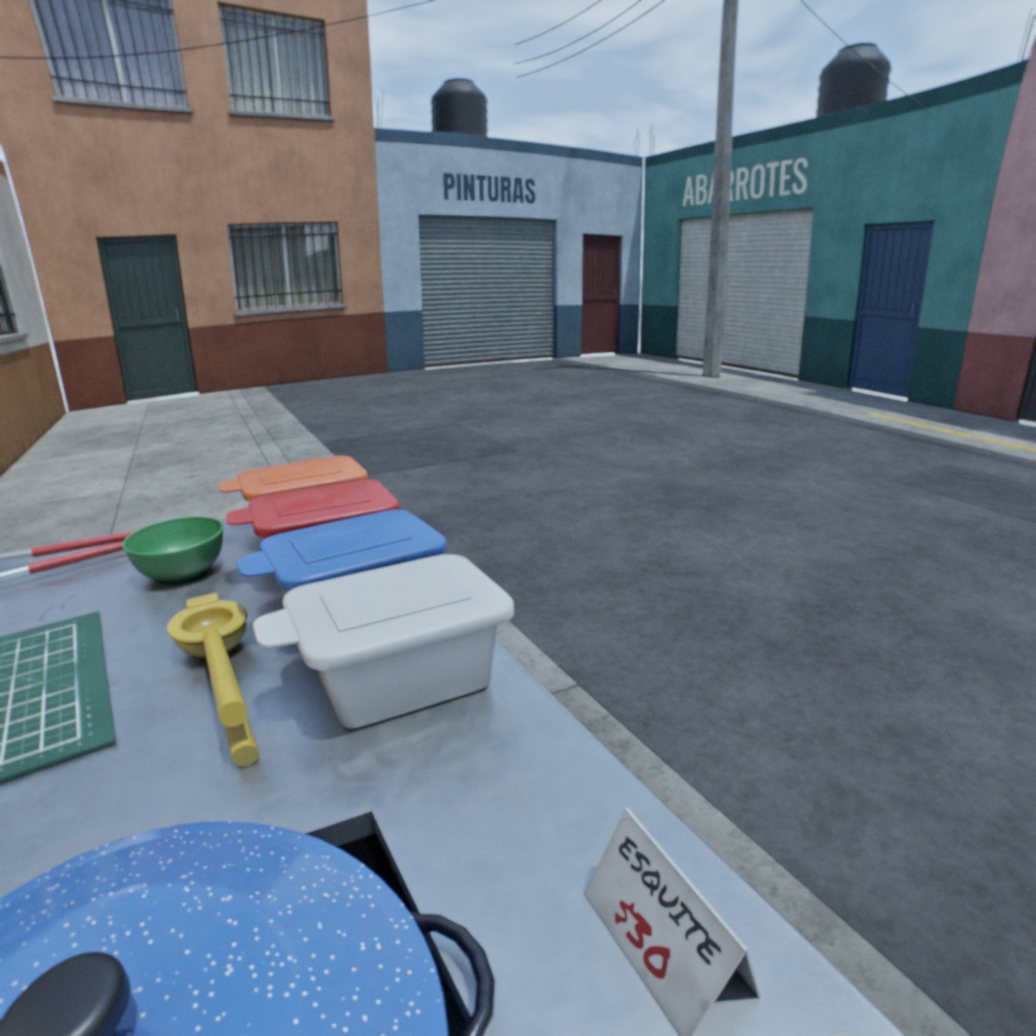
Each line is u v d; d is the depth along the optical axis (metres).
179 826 0.289
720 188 7.498
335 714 0.454
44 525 3.367
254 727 0.436
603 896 0.296
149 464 4.613
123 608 0.602
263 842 0.280
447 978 0.278
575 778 0.392
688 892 0.252
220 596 0.630
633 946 0.272
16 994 0.196
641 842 0.283
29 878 0.305
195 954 0.210
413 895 0.309
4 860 0.315
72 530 3.285
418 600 0.455
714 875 0.317
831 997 0.250
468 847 0.340
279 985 0.202
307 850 0.279
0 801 0.355
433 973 0.224
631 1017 0.247
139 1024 0.186
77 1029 0.160
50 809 0.351
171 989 0.197
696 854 0.331
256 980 0.203
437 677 0.452
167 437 5.515
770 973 0.262
